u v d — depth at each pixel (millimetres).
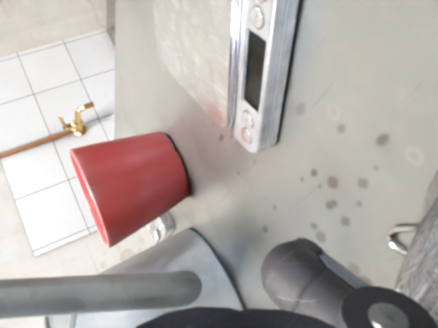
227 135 294
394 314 75
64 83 1708
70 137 1611
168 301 349
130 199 380
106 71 1759
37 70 1718
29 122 1615
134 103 500
